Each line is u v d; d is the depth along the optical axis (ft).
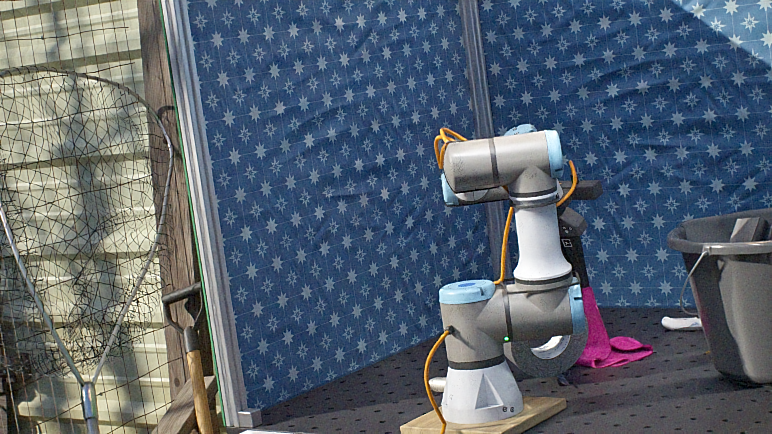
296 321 8.947
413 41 9.971
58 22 14.079
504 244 7.744
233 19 8.596
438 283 10.111
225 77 8.528
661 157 9.797
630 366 8.550
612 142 9.992
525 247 7.557
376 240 9.587
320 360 9.111
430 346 9.801
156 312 13.900
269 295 8.765
